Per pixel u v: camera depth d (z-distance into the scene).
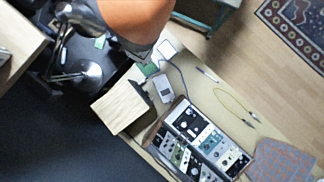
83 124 0.799
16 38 0.366
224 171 0.848
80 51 0.903
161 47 0.909
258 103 1.665
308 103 1.666
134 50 0.391
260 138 0.927
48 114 0.663
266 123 0.925
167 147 0.740
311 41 1.645
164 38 0.912
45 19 0.898
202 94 0.921
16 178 0.383
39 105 0.666
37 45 0.366
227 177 0.848
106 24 0.292
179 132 0.842
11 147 0.432
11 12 0.364
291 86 1.662
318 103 1.667
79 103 0.955
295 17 1.639
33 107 0.628
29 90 0.696
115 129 0.688
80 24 0.509
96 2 0.268
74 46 0.902
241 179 0.933
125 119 0.687
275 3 1.635
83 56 0.904
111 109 0.686
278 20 1.639
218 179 0.808
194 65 0.916
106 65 0.905
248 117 0.924
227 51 1.651
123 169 0.737
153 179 0.866
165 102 0.885
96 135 0.804
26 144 0.472
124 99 0.685
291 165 0.924
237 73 1.657
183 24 1.644
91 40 0.902
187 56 0.915
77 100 0.968
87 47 0.903
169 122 0.841
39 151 0.486
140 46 0.363
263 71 1.657
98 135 0.817
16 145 0.447
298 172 0.927
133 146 0.927
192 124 0.842
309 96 1.665
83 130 0.757
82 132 0.738
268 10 1.636
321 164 1.682
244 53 1.652
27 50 0.366
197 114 0.841
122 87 0.684
